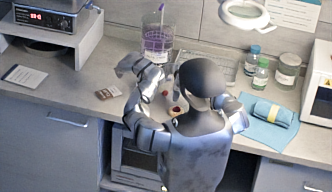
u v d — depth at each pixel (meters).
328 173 2.013
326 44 2.110
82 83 2.197
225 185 2.422
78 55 2.210
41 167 2.377
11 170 2.440
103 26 2.444
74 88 2.170
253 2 1.892
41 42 2.389
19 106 2.202
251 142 2.012
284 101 2.208
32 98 2.123
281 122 2.067
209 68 1.566
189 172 1.720
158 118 2.074
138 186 2.356
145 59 1.911
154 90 1.868
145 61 1.905
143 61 1.907
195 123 1.649
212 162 1.731
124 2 2.373
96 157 2.257
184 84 1.595
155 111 2.102
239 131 1.741
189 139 1.646
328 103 2.187
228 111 1.745
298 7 2.178
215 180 1.802
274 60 2.333
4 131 2.307
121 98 2.145
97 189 2.370
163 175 1.767
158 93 2.186
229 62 2.375
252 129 2.063
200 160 1.702
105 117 2.086
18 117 2.239
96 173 2.311
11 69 2.216
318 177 2.035
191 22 2.350
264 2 2.214
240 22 1.796
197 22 2.343
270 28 1.797
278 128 2.079
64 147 2.270
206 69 1.562
